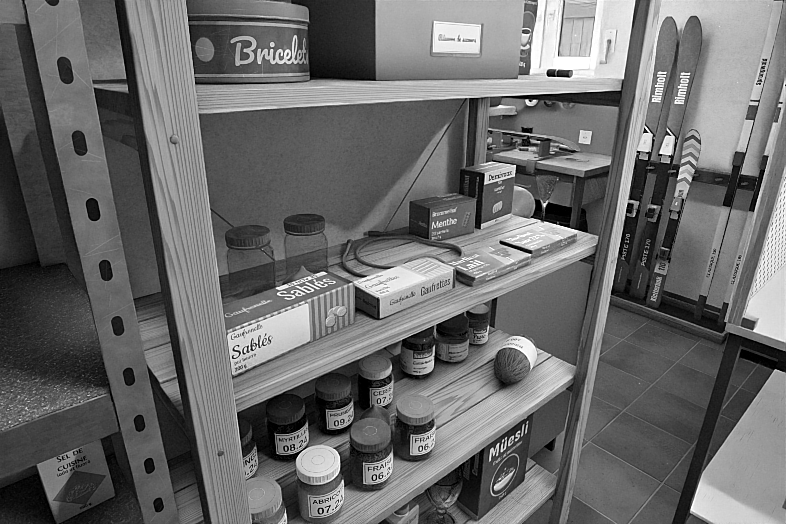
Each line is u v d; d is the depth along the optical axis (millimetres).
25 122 625
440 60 713
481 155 1238
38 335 515
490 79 766
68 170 363
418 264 829
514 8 776
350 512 799
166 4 375
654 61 3037
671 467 1950
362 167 1074
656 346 2794
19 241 703
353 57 678
